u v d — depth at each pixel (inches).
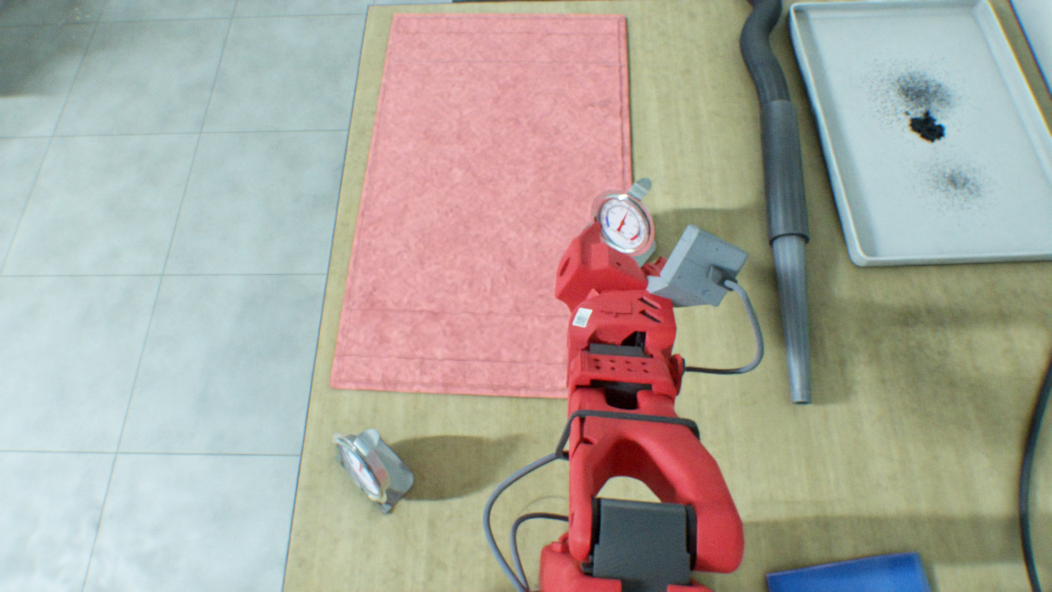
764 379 19.43
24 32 76.25
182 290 60.92
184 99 70.77
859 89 23.67
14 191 66.50
